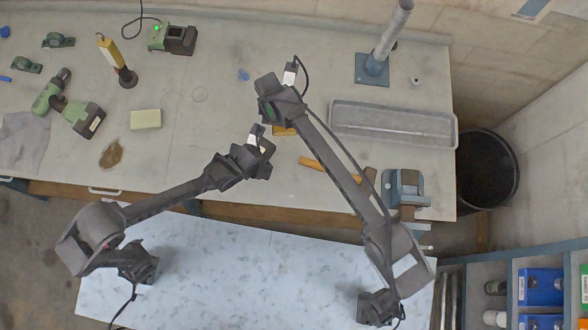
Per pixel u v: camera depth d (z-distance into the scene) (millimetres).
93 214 703
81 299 1186
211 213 1982
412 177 1289
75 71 1430
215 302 1210
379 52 1330
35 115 1371
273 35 1508
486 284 1659
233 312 1204
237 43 1491
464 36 1497
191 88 1431
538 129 1853
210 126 1395
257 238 1271
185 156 1361
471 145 2004
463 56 1632
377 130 1404
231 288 1224
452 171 1395
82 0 1470
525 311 1306
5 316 1978
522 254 1295
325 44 1509
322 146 861
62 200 2181
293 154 1382
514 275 1341
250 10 1483
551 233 1673
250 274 1239
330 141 1402
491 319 1564
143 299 1199
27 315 1991
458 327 1925
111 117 1386
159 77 1438
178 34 1456
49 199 2172
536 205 1815
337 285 1242
